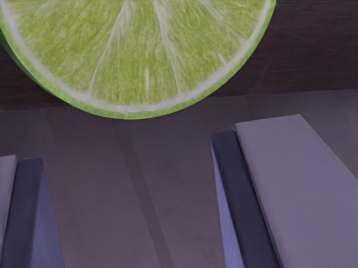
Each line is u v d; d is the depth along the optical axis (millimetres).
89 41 144
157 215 236
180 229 235
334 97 253
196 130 257
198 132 257
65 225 224
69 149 236
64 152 235
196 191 244
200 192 244
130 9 146
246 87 229
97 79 145
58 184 230
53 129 239
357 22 221
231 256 66
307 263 52
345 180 60
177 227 235
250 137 69
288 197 59
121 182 234
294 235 55
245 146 67
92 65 144
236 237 58
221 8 154
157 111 151
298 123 70
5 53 193
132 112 149
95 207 228
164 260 225
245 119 265
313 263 52
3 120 241
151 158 247
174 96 152
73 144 238
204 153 253
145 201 235
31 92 206
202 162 250
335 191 59
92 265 217
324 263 51
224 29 155
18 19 137
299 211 57
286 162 64
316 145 66
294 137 68
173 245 231
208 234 236
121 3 145
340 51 229
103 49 145
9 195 66
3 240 61
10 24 137
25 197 65
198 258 231
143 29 148
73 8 141
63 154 235
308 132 68
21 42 138
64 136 239
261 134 69
